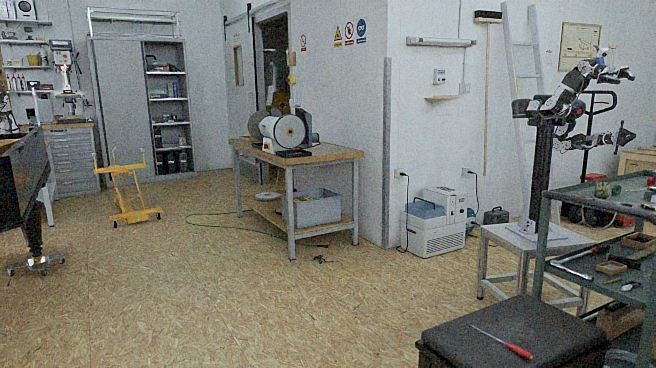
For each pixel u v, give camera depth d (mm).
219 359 2117
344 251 3451
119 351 2196
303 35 4240
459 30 3405
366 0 3272
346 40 3579
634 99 4893
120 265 3257
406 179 3455
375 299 2677
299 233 3288
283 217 3549
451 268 3101
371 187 3535
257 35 5469
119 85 5607
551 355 1322
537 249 1754
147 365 2081
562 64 4135
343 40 3623
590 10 4194
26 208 2014
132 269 3182
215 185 5819
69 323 2466
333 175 4072
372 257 3322
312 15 4035
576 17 4110
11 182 1805
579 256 1855
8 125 4319
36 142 2748
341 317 2478
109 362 2109
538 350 1346
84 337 2325
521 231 2411
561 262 1795
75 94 5248
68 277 3066
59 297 2775
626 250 1962
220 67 6665
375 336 2286
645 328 1434
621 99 4762
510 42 3549
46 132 5099
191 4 6289
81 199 5212
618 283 1647
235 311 2564
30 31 5285
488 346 1371
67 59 5163
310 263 3232
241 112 6032
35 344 2269
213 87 6671
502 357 1315
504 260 3223
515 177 4121
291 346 2212
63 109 5763
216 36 6547
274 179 6123
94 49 5410
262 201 4153
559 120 2288
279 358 2117
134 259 3366
